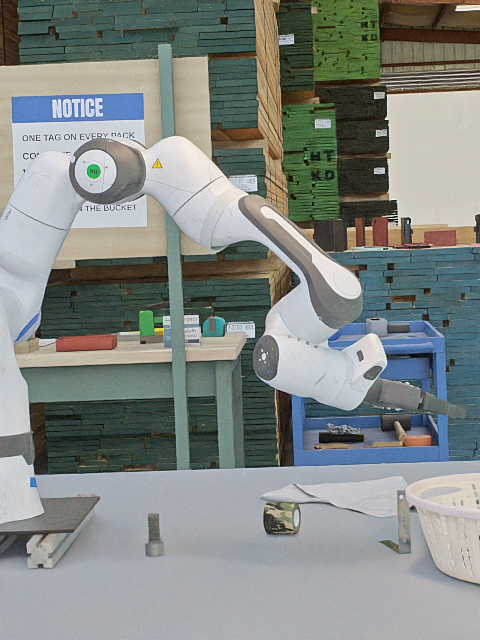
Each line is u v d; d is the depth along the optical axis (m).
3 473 2.533
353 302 2.379
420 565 2.296
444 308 7.227
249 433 7.156
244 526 2.647
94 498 2.718
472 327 7.225
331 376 2.403
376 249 7.340
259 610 2.070
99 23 6.994
